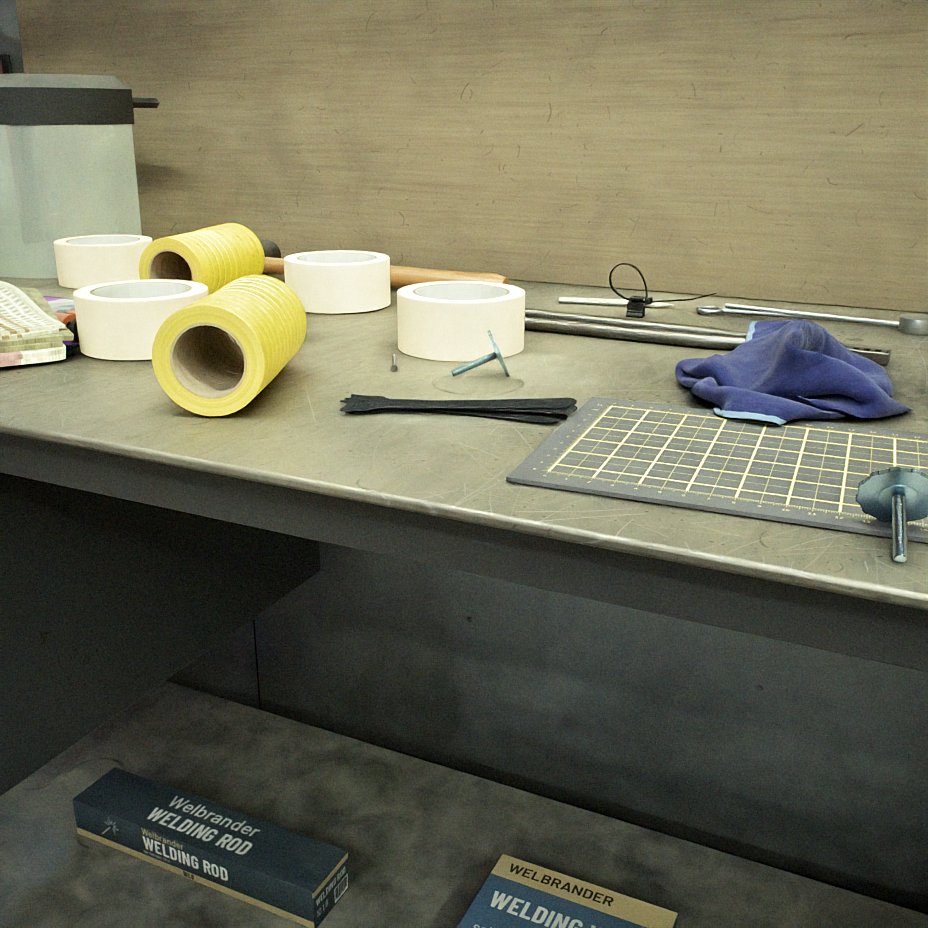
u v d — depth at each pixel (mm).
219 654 1667
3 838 1283
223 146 1314
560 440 601
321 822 1315
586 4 1059
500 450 593
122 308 782
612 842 1281
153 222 1403
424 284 866
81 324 804
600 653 1340
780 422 627
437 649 1460
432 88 1163
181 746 1470
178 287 861
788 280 1053
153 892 1196
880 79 961
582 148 1107
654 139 1070
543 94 1108
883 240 1002
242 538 1192
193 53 1291
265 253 1210
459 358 799
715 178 1055
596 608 1321
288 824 1311
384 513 578
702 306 1005
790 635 491
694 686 1292
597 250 1134
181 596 1105
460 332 792
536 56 1099
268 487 611
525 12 1090
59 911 1167
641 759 1362
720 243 1072
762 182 1035
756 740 1276
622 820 1406
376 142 1215
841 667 1197
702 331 876
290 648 1591
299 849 1188
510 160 1147
